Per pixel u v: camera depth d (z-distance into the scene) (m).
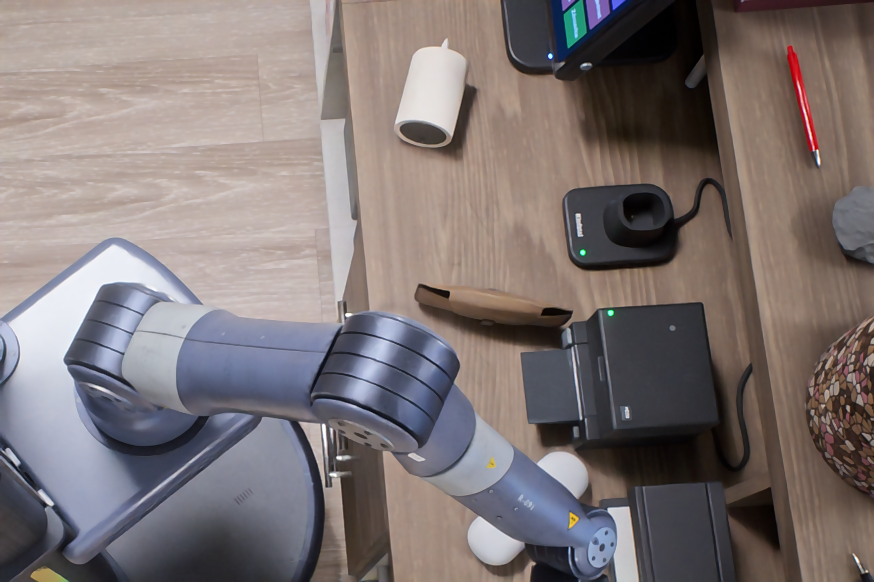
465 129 1.596
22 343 1.496
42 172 2.556
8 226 2.534
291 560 2.133
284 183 2.543
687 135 1.590
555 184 1.579
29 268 2.515
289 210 2.531
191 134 2.568
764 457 1.504
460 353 1.536
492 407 1.522
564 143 1.590
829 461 1.269
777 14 1.382
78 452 1.468
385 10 1.632
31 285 2.507
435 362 0.989
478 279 1.555
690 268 1.554
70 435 1.472
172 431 1.424
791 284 1.319
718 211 1.569
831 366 1.239
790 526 1.274
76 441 1.470
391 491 1.503
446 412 1.031
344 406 0.985
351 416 0.988
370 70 1.615
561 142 1.591
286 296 2.495
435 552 1.487
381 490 1.683
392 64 1.616
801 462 1.280
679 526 1.391
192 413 1.222
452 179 1.583
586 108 1.599
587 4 1.410
